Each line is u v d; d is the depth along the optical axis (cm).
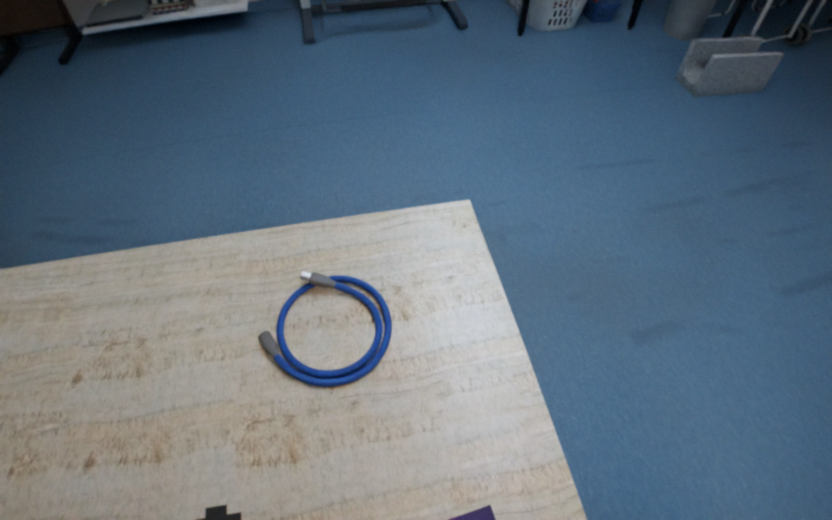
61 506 34.5
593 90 205.5
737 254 145.9
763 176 171.0
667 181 167.7
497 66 216.8
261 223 152.1
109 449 37.7
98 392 40.9
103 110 194.0
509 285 137.6
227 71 212.9
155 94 201.2
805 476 101.8
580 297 135.1
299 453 38.1
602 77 212.9
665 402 114.8
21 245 145.3
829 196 164.9
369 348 43.7
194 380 41.9
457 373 42.8
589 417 112.6
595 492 101.4
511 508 35.5
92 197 159.6
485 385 42.1
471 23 245.5
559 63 220.0
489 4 262.0
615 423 111.5
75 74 214.4
